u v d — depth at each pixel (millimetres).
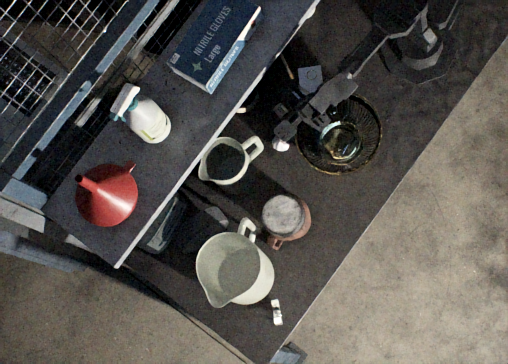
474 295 3226
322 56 2578
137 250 2536
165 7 2553
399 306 3261
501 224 3268
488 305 3210
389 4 2115
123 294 3443
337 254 2440
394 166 2469
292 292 2436
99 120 2635
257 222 2497
